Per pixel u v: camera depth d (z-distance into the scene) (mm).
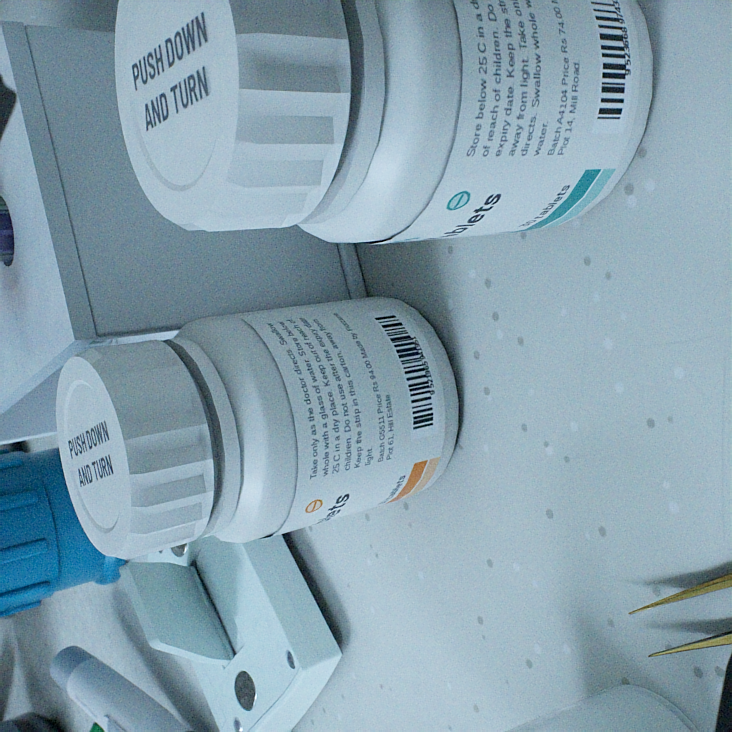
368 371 172
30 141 170
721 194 133
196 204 115
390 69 113
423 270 189
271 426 159
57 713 480
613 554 160
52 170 171
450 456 188
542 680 180
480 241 175
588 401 159
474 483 187
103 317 171
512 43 119
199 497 157
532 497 174
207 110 109
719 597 144
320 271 199
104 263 173
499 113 120
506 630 186
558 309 161
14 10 212
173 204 120
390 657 221
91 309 170
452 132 117
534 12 122
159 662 349
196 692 324
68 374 165
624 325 151
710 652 147
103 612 394
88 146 176
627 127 136
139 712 326
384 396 173
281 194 115
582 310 157
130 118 126
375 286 203
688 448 144
